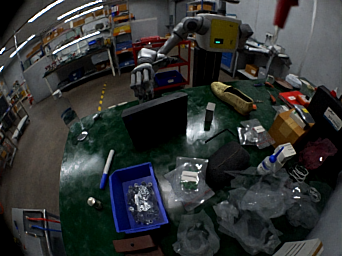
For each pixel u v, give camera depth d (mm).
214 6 2667
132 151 398
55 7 1154
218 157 342
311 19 819
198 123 493
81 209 240
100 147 400
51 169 996
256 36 2101
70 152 370
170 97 371
